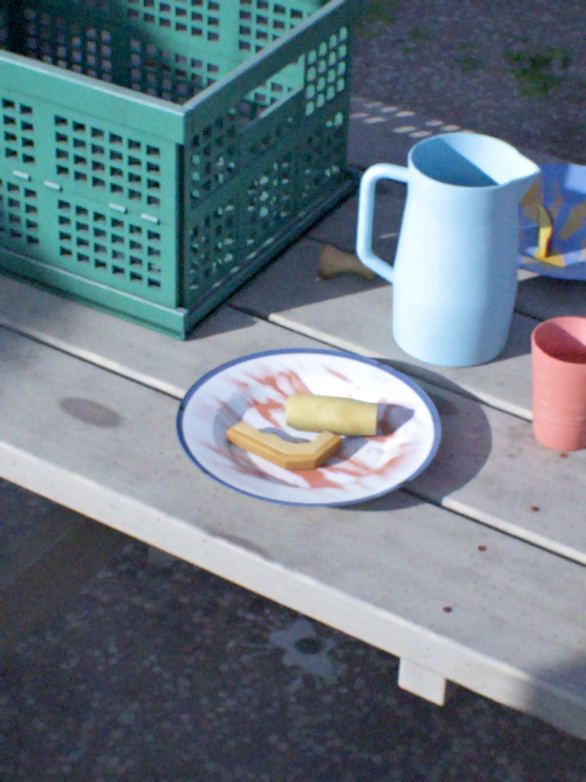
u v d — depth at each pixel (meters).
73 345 1.739
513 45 3.984
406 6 4.122
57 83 1.671
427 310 1.697
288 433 1.636
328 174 1.925
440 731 2.396
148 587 2.594
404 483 1.559
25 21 2.077
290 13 1.895
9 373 1.700
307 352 1.706
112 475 1.588
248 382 1.675
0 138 1.745
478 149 1.708
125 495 1.568
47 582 2.052
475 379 1.717
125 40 2.018
